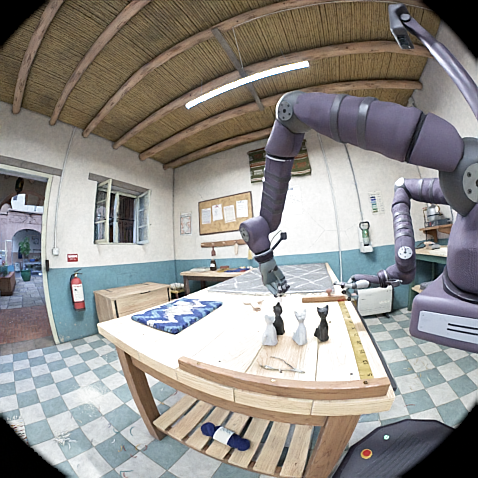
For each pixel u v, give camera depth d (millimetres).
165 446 449
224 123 2296
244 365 373
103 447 305
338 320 542
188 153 3051
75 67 799
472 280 89
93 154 1940
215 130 2448
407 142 148
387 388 158
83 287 1709
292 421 279
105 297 1595
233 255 2859
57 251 1442
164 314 717
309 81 1464
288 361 366
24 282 3622
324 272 1447
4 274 2097
